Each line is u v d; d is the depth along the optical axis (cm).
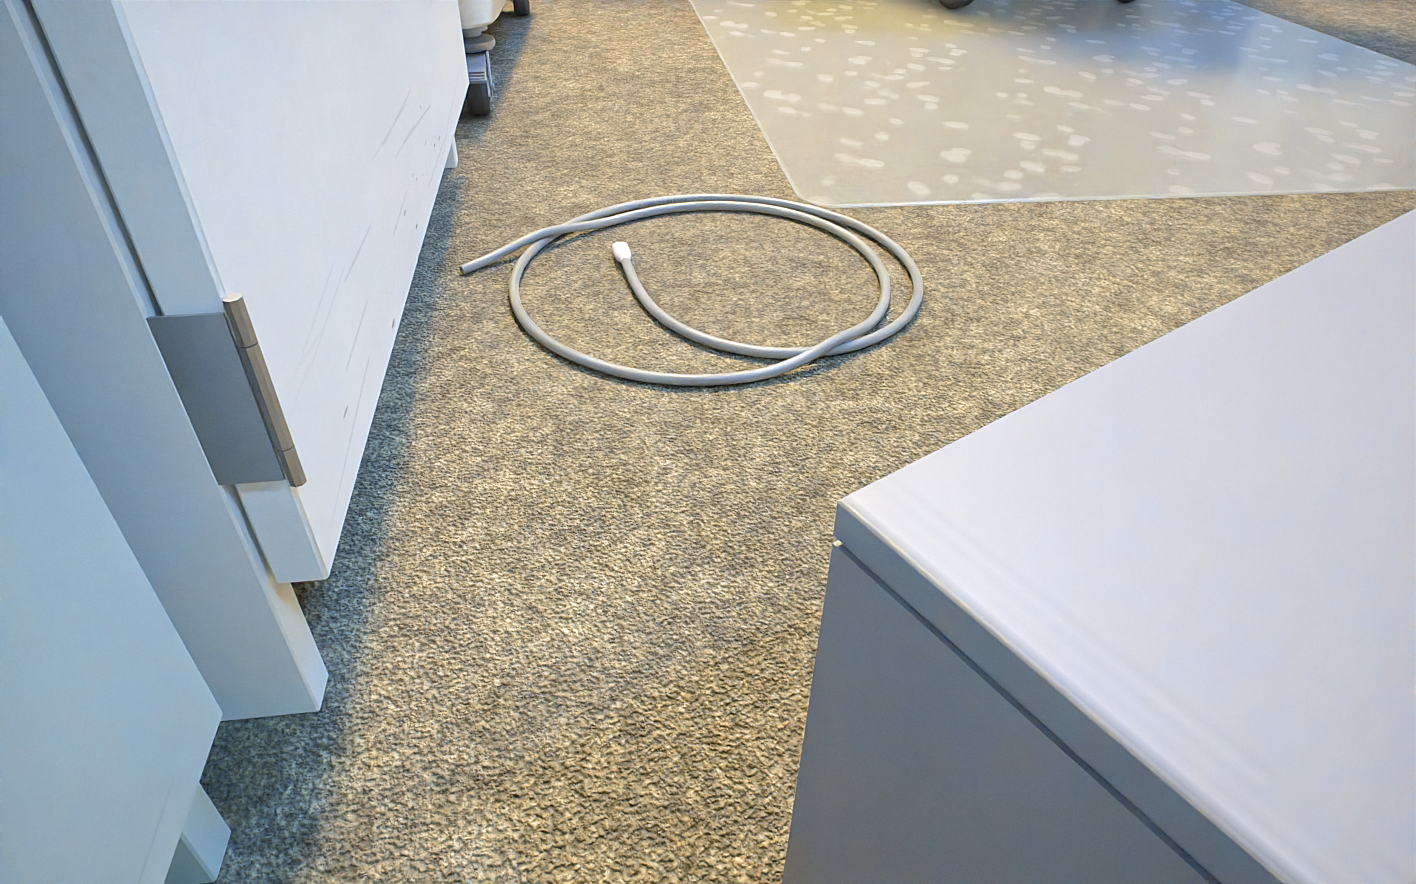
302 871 25.2
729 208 63.0
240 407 21.8
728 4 119.1
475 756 28.3
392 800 27.0
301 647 28.3
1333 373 17.3
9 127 17.1
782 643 32.3
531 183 66.8
